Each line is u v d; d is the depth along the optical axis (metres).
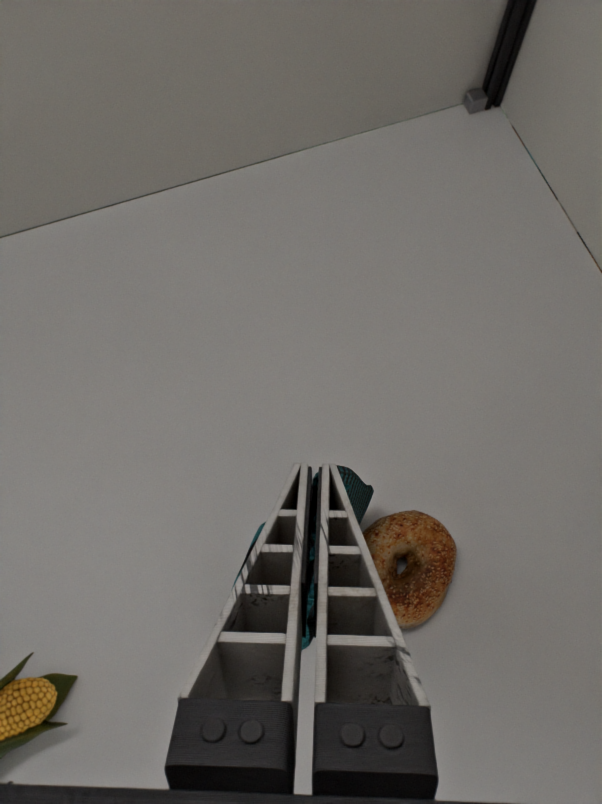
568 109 0.600
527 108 0.662
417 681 0.118
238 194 0.671
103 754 0.484
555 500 0.549
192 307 0.623
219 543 0.540
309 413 0.581
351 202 0.666
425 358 0.600
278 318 0.617
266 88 0.601
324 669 0.121
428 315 0.616
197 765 0.106
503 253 0.640
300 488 0.169
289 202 0.667
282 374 0.596
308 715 0.492
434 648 0.508
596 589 0.522
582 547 0.535
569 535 0.538
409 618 0.491
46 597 0.526
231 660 0.131
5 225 0.644
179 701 0.116
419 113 0.703
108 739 0.488
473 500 0.550
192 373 0.597
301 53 0.579
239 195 0.671
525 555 0.533
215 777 0.109
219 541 0.541
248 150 0.665
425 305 0.620
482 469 0.560
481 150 0.688
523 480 0.556
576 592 0.522
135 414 0.583
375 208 0.662
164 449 0.571
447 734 0.486
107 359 0.604
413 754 0.107
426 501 0.551
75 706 0.496
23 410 0.586
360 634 0.145
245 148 0.661
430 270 0.634
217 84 0.578
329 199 0.667
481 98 0.691
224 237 0.652
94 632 0.516
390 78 0.642
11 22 0.467
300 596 0.141
